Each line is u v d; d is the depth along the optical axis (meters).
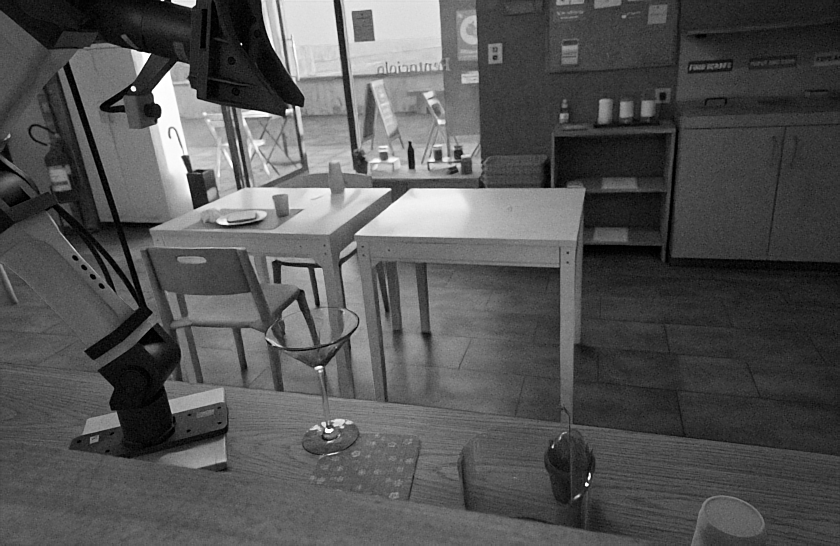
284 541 0.327
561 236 1.994
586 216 4.076
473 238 2.047
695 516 0.644
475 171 4.321
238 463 0.778
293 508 0.350
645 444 0.758
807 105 3.090
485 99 3.985
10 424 0.904
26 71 0.631
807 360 2.550
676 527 0.632
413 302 3.375
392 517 0.338
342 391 2.463
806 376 2.440
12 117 0.670
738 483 0.686
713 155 3.273
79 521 0.354
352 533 0.329
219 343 3.071
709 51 3.513
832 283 3.240
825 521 0.631
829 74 3.396
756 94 3.525
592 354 2.707
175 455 0.785
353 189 2.866
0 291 4.016
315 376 2.692
